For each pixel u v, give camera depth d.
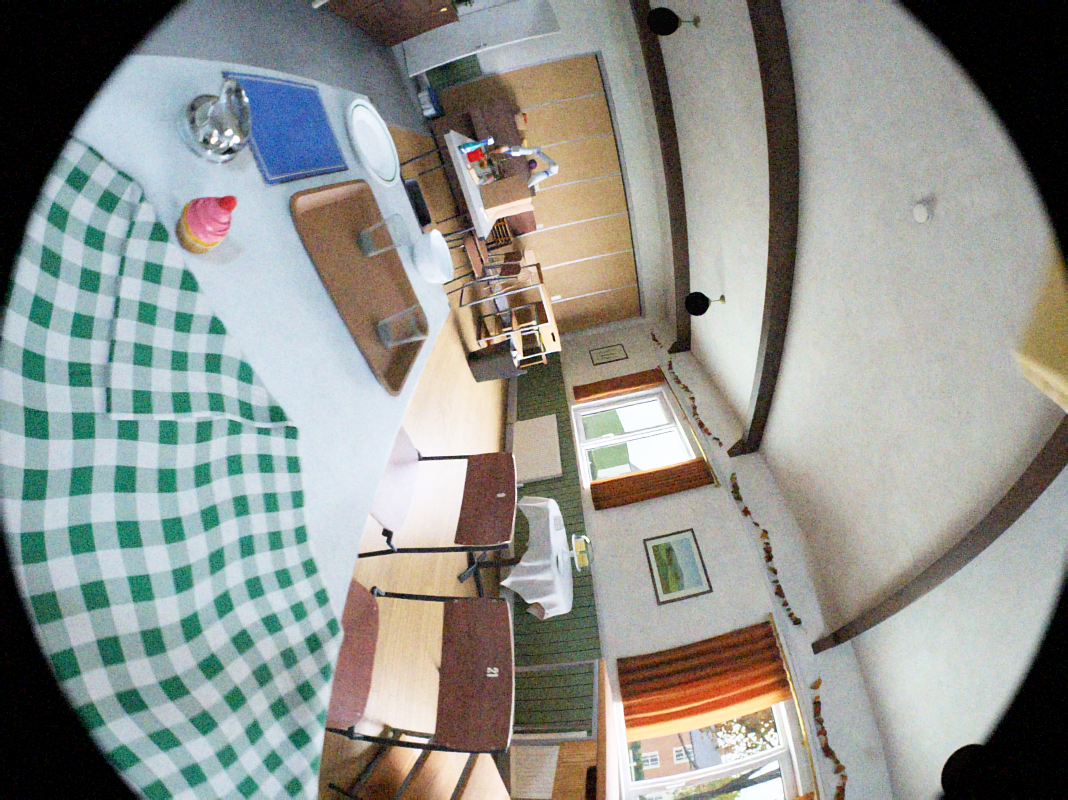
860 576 1.695
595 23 2.687
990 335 0.613
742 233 2.590
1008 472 0.570
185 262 0.216
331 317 0.499
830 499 2.104
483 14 2.456
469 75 3.188
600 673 1.405
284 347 0.386
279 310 0.380
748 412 3.101
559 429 4.463
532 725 1.553
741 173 2.208
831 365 1.894
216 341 0.266
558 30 2.524
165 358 0.205
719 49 1.549
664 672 2.078
